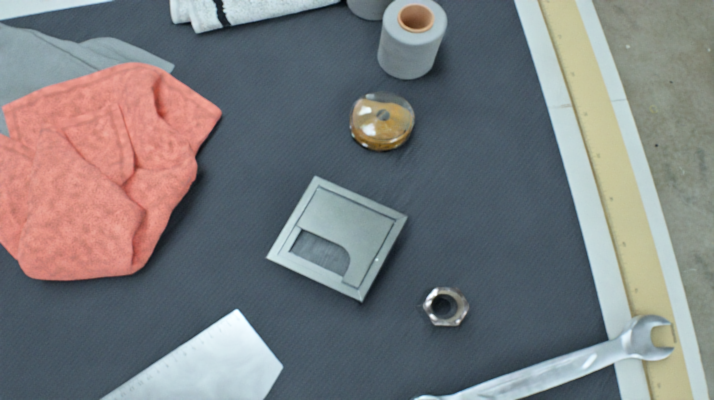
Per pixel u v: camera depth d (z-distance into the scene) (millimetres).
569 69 580
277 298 522
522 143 563
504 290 525
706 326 1389
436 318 473
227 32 594
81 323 513
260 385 499
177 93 567
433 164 557
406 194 549
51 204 482
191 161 518
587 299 522
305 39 593
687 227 1459
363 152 560
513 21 600
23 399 493
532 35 598
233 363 504
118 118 545
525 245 536
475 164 558
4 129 551
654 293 519
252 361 504
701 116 1545
